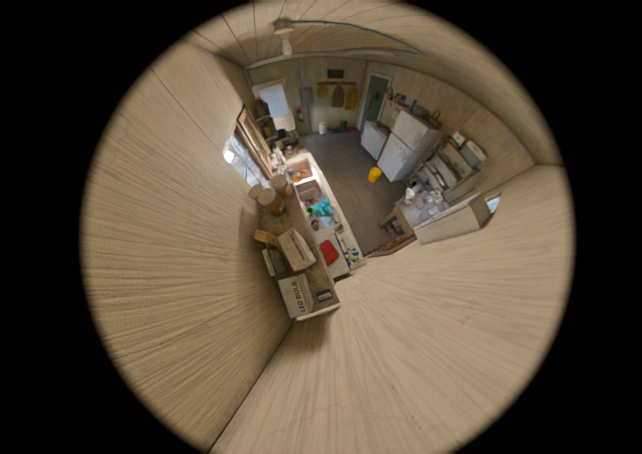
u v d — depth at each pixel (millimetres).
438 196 1421
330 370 118
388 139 1756
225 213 248
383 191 2416
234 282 206
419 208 1344
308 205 1513
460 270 181
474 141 593
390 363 94
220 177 241
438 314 127
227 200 267
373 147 2423
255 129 805
